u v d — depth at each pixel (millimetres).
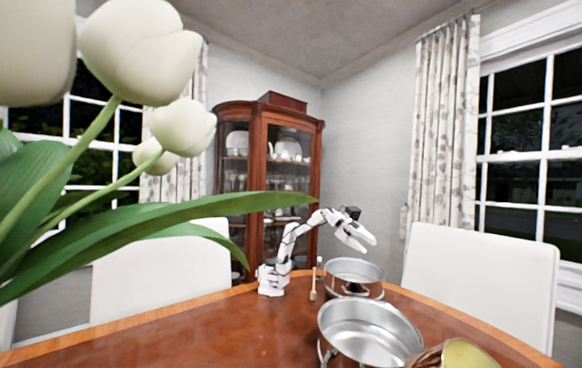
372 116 2013
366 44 1865
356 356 468
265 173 1709
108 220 254
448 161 1382
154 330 527
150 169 303
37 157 176
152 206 308
